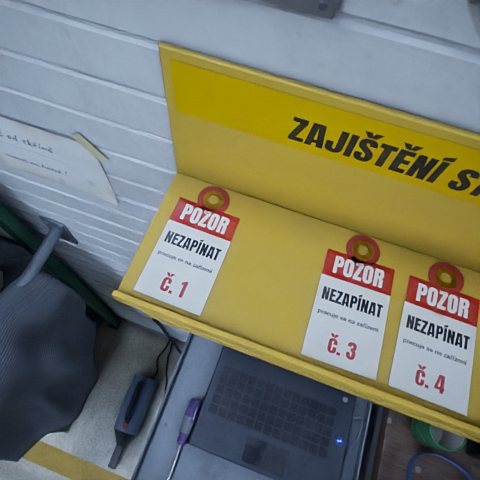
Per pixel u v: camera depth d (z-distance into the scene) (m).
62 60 0.382
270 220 0.451
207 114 0.364
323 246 0.439
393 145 0.316
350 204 0.407
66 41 0.357
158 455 0.839
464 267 0.434
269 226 0.447
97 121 0.454
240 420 0.847
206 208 0.454
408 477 0.849
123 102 0.405
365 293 0.416
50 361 0.899
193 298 0.409
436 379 0.382
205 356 0.927
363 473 1.005
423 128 0.292
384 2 0.233
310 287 0.419
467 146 0.292
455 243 0.402
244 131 0.366
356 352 0.391
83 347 1.097
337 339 0.396
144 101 0.392
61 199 0.724
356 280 0.422
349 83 0.289
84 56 0.366
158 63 0.340
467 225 0.371
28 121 0.512
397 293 0.418
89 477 1.611
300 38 0.272
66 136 0.515
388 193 0.371
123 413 1.621
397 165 0.334
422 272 0.429
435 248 0.422
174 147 0.431
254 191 0.451
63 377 0.971
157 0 0.286
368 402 0.888
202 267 0.424
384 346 0.395
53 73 0.405
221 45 0.300
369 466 0.985
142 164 0.504
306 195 0.421
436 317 0.408
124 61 0.353
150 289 0.412
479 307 0.415
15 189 0.769
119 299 0.406
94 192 0.636
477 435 0.362
